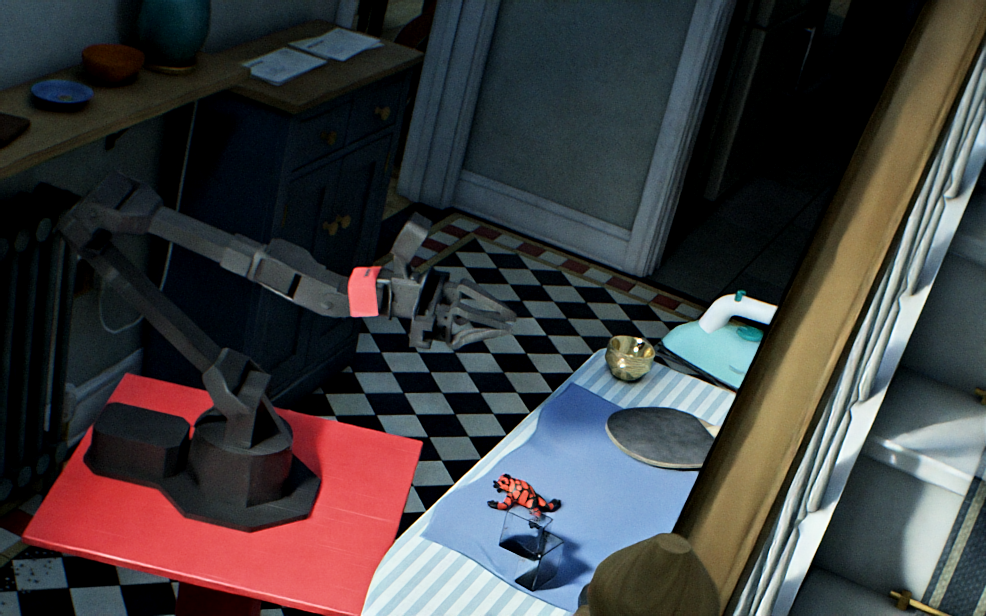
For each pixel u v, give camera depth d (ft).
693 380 8.029
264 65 10.849
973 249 6.840
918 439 6.697
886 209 4.465
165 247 11.339
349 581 6.433
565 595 6.247
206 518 6.488
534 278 15.654
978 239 6.828
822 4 20.503
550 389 13.872
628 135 15.697
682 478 7.198
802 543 6.398
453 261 15.518
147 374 11.924
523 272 15.706
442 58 15.639
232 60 10.851
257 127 10.633
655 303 15.887
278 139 10.629
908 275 6.565
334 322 12.790
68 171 9.994
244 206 10.958
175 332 6.323
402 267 6.163
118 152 10.460
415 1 22.726
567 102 15.742
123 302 11.393
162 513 6.477
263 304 11.353
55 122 8.689
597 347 14.760
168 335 6.331
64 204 9.487
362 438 7.330
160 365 11.843
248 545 6.453
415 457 7.312
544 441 7.132
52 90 8.965
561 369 14.227
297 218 11.352
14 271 9.150
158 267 11.440
